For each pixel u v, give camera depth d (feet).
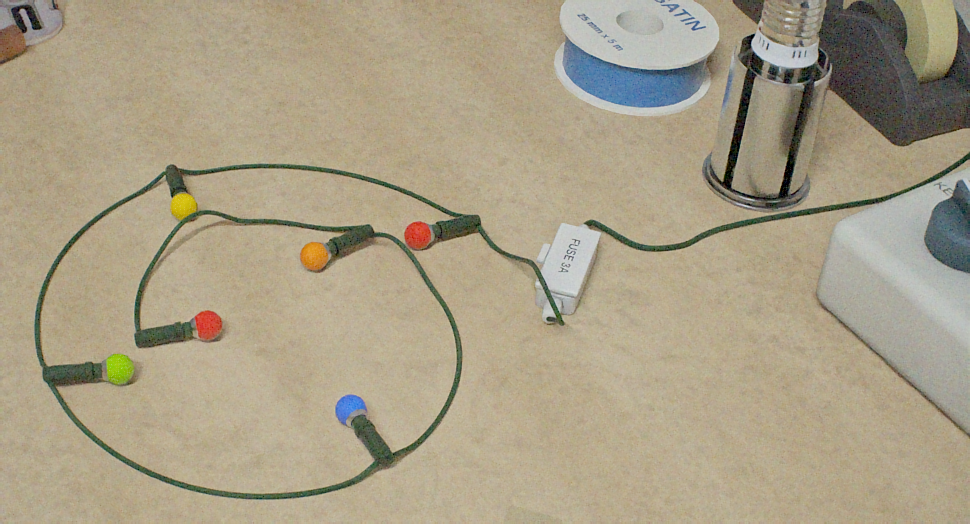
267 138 2.307
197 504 1.749
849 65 2.467
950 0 2.383
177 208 2.114
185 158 2.254
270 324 1.993
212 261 2.080
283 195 2.203
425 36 2.563
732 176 2.270
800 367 2.007
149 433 1.828
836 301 2.055
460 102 2.419
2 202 2.143
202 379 1.905
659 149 2.363
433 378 1.940
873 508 1.822
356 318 2.015
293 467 1.806
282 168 2.252
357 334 1.991
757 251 2.188
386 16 2.604
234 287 2.043
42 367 1.881
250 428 1.848
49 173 2.202
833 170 2.358
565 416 1.906
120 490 1.755
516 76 2.489
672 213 2.241
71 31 2.501
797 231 2.231
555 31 2.608
